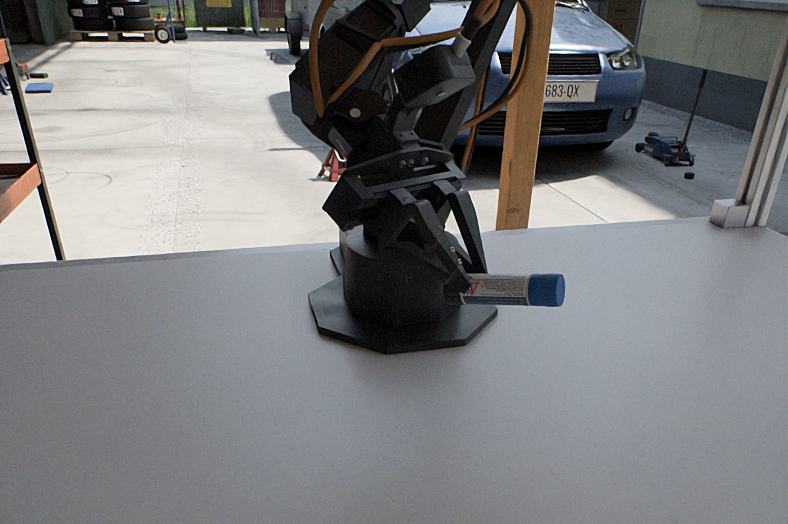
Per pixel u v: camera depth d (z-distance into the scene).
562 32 3.983
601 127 4.111
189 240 3.035
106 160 4.205
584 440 0.559
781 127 0.977
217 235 3.102
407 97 0.486
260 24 11.392
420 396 0.609
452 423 0.574
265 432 0.555
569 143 4.099
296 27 9.158
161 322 0.719
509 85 0.744
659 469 0.529
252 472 0.511
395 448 0.542
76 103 5.838
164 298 0.771
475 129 0.856
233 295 0.783
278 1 12.243
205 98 6.242
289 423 0.567
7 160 4.137
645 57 6.838
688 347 0.705
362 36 0.554
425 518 0.474
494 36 0.687
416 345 0.676
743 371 0.665
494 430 0.567
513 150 2.447
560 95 3.820
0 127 4.930
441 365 0.658
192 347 0.675
